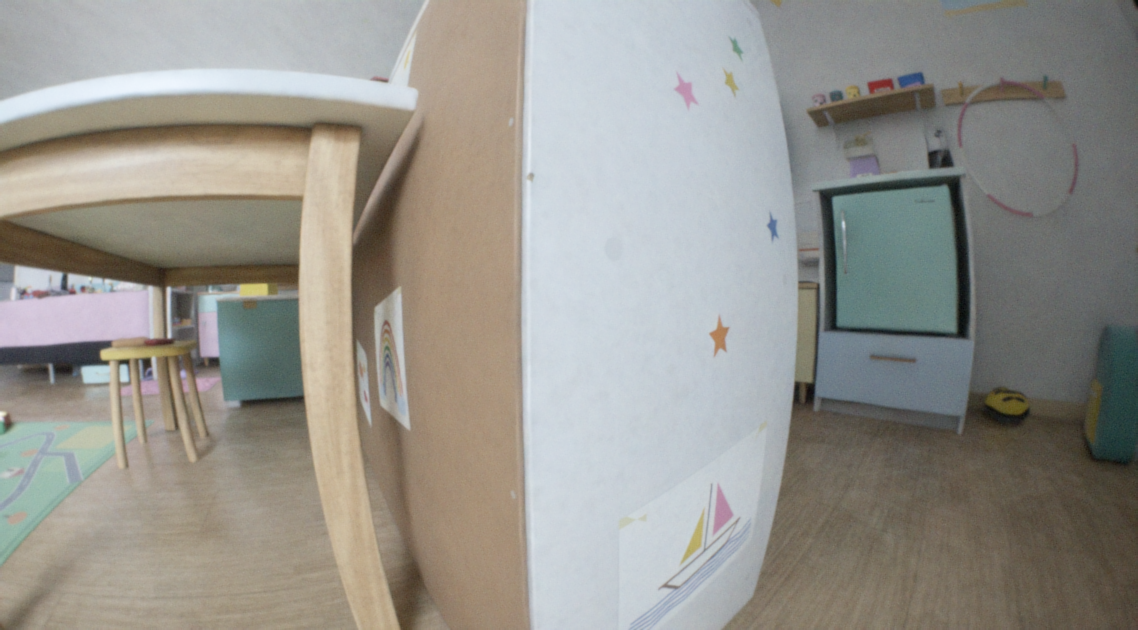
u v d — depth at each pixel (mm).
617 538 203
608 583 202
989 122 706
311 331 261
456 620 296
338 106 232
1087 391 424
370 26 2113
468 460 217
